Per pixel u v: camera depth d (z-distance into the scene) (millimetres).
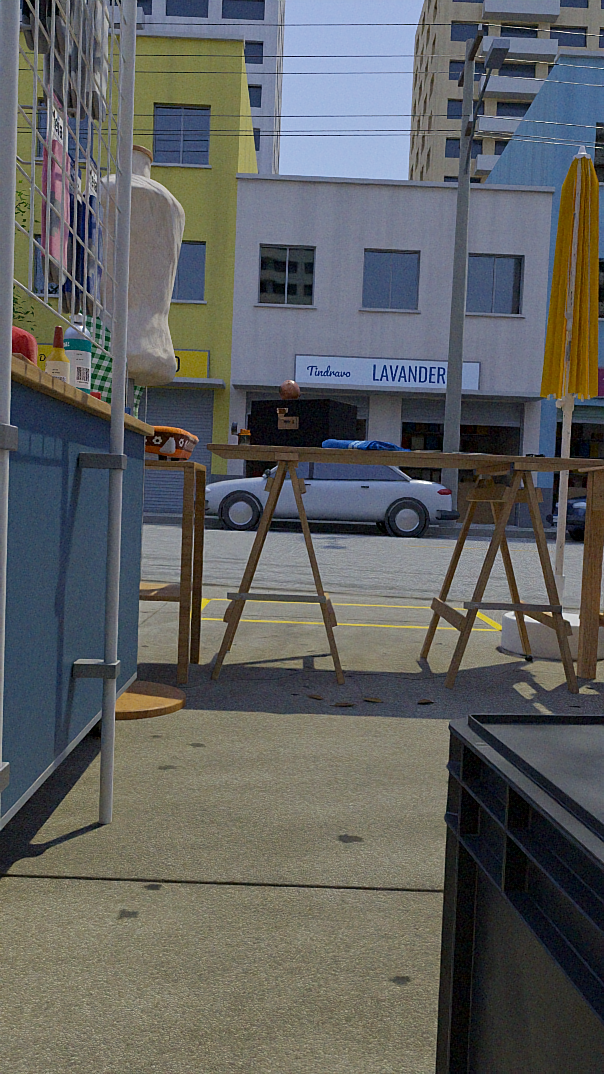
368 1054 875
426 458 2574
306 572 6639
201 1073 836
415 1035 910
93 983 982
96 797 1578
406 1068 856
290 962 1043
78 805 1534
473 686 2686
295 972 1022
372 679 2729
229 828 1457
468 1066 528
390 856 1368
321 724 2156
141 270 2118
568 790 427
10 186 848
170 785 1659
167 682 2565
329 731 2094
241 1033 901
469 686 2683
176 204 2167
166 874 1271
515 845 445
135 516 1951
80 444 1431
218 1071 840
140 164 2188
